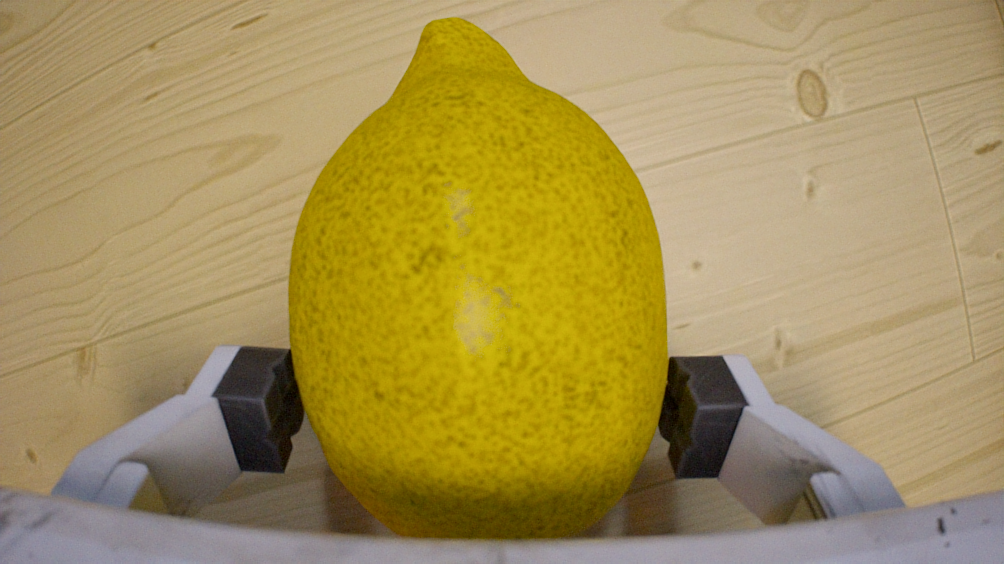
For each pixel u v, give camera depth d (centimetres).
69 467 6.7
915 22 14.1
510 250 7.5
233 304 15.2
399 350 7.4
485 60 9.9
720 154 14.5
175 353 15.3
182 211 15.2
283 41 14.9
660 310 9.2
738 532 5.8
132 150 15.2
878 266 14.4
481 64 9.8
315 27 14.9
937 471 14.5
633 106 14.6
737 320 14.6
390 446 7.8
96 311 15.4
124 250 15.3
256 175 15.1
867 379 14.5
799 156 14.4
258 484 15.4
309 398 8.8
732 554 5.5
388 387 7.6
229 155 15.1
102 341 15.5
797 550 5.5
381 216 7.7
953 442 14.5
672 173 14.6
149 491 6.9
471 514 8.0
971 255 14.3
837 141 14.4
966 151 14.2
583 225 7.9
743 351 14.7
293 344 9.1
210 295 15.2
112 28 15.1
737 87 14.4
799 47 14.3
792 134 14.4
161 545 5.1
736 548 5.6
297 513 15.3
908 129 14.2
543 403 7.6
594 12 14.5
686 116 14.5
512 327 7.4
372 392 7.7
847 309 14.5
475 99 8.5
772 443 8.5
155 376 15.4
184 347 15.3
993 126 14.1
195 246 15.2
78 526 5.1
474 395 7.4
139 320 15.4
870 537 5.5
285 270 15.1
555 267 7.6
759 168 14.5
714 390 9.3
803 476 8.0
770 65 14.4
